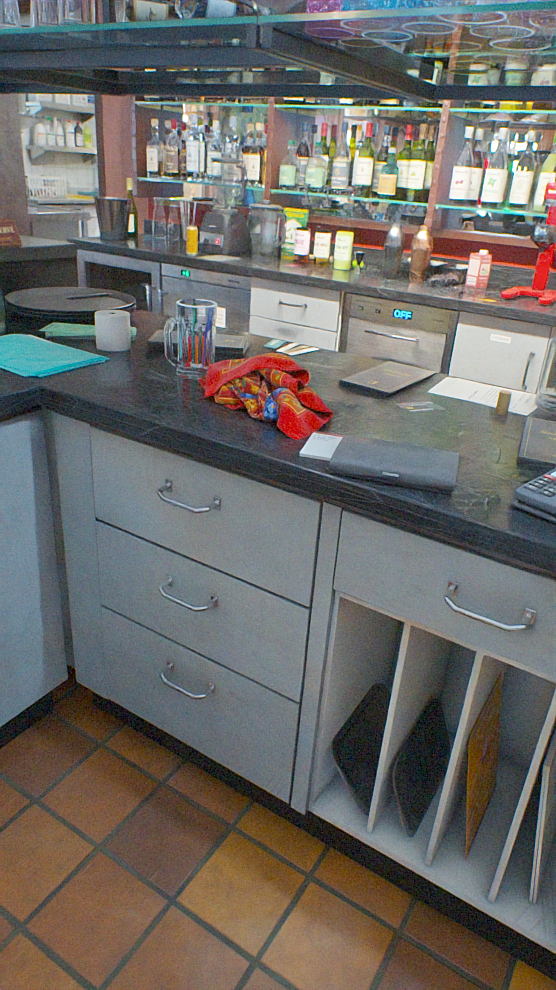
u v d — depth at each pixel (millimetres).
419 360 2766
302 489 1044
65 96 6759
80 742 1681
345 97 1450
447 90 1339
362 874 1414
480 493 984
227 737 1415
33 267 1969
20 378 1333
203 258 3141
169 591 1351
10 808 1500
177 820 1500
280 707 1292
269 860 1429
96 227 7113
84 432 1329
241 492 1154
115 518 1364
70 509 1442
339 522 1069
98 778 1588
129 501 1322
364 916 1334
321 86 1469
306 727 1278
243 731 1379
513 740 1493
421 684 1316
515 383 2569
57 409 1299
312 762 1314
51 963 1220
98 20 3713
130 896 1339
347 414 1265
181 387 1349
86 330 1674
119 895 1340
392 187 2976
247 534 1181
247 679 1318
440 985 1229
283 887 1377
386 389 1391
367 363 1613
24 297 1937
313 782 1345
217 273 3151
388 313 2772
